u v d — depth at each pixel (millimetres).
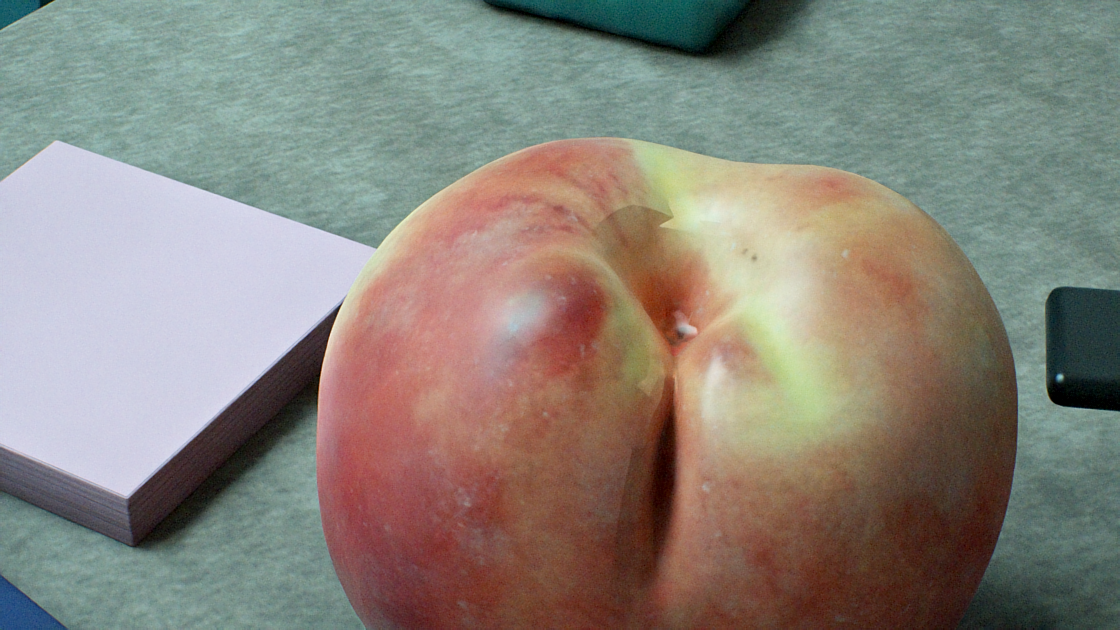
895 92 512
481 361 320
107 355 426
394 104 509
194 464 411
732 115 505
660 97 511
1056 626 388
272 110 507
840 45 527
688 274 343
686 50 522
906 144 497
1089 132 501
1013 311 453
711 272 341
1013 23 535
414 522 325
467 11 538
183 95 512
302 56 524
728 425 320
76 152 476
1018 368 440
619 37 530
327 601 393
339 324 348
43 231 455
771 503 318
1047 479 416
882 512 321
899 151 495
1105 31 533
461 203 343
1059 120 504
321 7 540
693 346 330
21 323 433
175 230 455
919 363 328
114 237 454
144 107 508
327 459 342
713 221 343
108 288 441
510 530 320
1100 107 508
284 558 401
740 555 320
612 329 322
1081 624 388
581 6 526
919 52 525
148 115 506
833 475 318
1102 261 465
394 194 483
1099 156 494
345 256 449
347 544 337
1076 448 422
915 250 338
